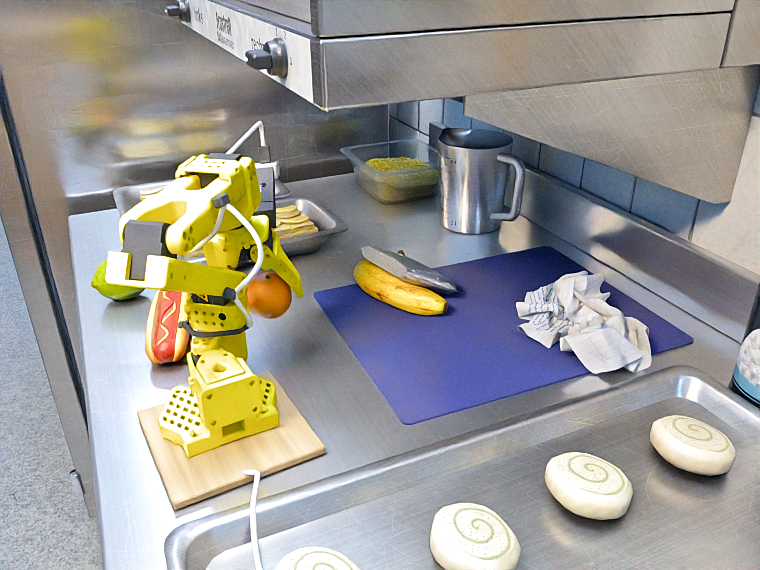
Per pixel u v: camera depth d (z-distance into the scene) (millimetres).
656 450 594
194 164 583
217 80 1163
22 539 1630
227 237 646
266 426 608
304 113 1254
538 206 1041
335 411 649
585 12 523
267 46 518
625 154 657
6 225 1125
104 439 615
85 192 1152
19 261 1159
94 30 1052
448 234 1025
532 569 484
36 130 1079
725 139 707
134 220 498
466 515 493
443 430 623
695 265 783
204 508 541
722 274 750
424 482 562
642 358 708
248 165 603
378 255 831
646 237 846
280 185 1109
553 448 598
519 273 901
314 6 443
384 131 1339
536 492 551
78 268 931
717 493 548
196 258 864
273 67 519
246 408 577
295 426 616
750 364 626
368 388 682
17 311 2623
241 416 578
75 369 1333
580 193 951
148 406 658
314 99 481
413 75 486
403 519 527
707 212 788
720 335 765
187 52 1123
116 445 608
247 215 628
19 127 1067
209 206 529
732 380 661
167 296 789
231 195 575
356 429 626
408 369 706
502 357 724
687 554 494
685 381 663
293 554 466
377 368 708
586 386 682
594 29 533
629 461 582
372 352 735
